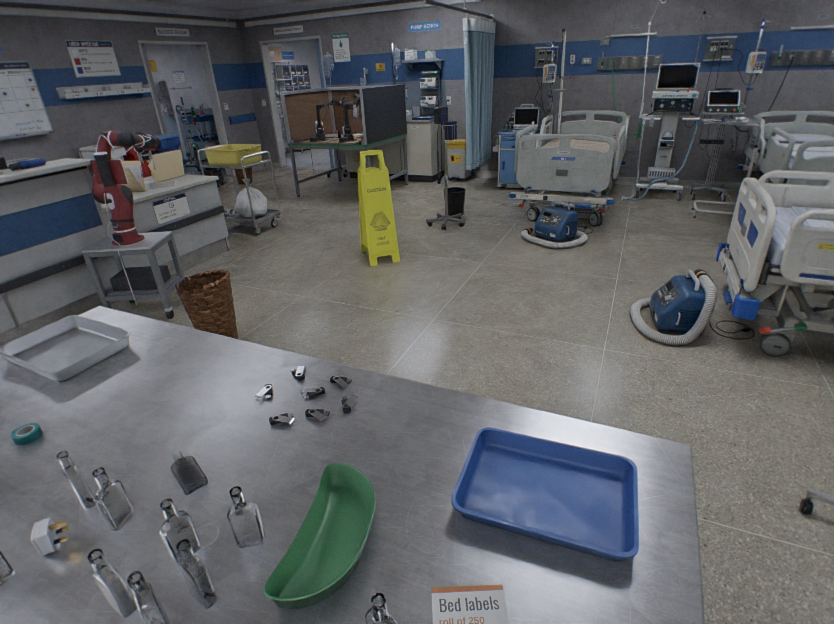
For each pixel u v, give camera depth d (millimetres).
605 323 3087
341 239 4889
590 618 627
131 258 3779
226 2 6817
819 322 2534
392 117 6299
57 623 648
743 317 2518
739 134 5727
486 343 2933
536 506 791
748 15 5212
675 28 5541
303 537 727
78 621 650
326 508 804
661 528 744
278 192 7011
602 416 2281
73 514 818
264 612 654
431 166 6979
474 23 5630
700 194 5872
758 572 1547
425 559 717
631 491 778
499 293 3565
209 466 910
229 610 658
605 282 3656
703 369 2583
